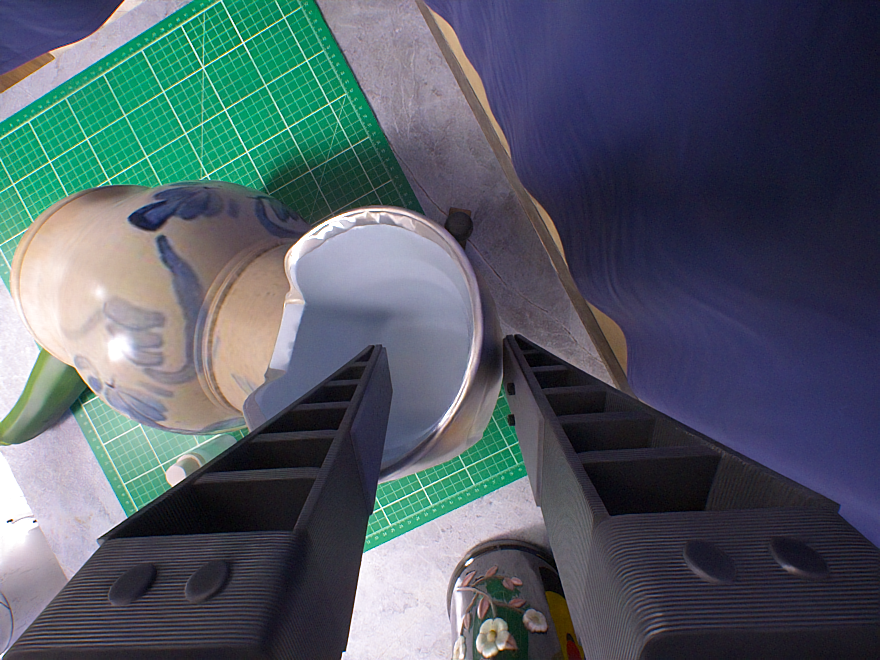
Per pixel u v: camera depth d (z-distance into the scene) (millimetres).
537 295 372
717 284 184
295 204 383
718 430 252
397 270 127
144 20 388
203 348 203
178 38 384
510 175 1190
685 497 55
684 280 205
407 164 376
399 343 165
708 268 182
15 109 402
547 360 88
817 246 127
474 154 371
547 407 66
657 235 210
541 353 90
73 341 200
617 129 205
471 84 1120
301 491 56
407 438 110
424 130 373
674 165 179
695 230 179
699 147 160
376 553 394
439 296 137
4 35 367
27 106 398
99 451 408
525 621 286
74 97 394
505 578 331
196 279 200
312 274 131
